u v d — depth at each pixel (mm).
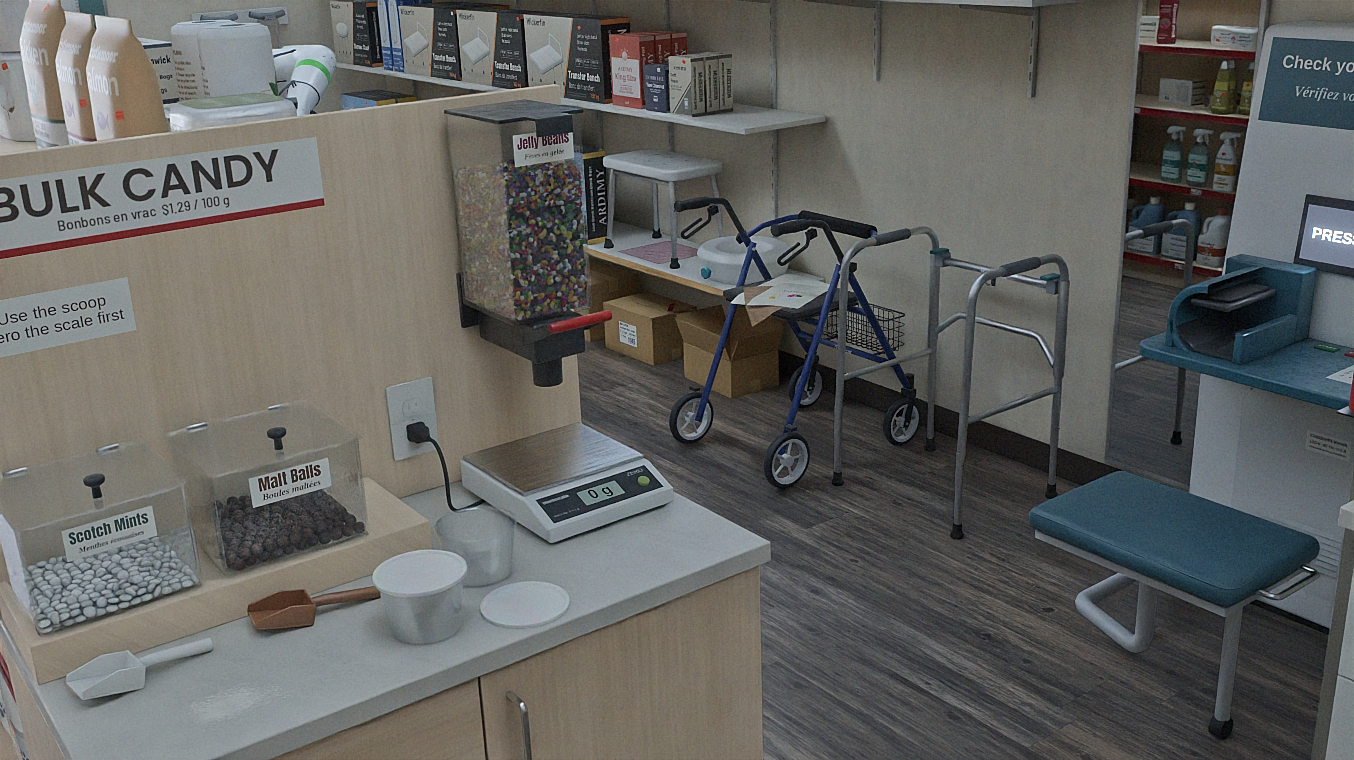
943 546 3867
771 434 4736
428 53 6391
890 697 3145
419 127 2002
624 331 5605
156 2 6848
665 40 5078
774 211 5120
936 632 3415
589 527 1987
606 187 5592
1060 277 3923
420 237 2047
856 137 4694
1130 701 3090
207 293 1870
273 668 1665
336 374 2019
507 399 2215
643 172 5196
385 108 1962
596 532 1997
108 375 1816
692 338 5210
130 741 1526
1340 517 1986
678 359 5563
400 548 1910
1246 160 3306
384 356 2060
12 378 1743
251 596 1789
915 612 3515
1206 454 3484
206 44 2101
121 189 1766
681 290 5772
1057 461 4284
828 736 3007
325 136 1918
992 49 4124
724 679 1995
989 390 4456
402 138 1990
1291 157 3213
